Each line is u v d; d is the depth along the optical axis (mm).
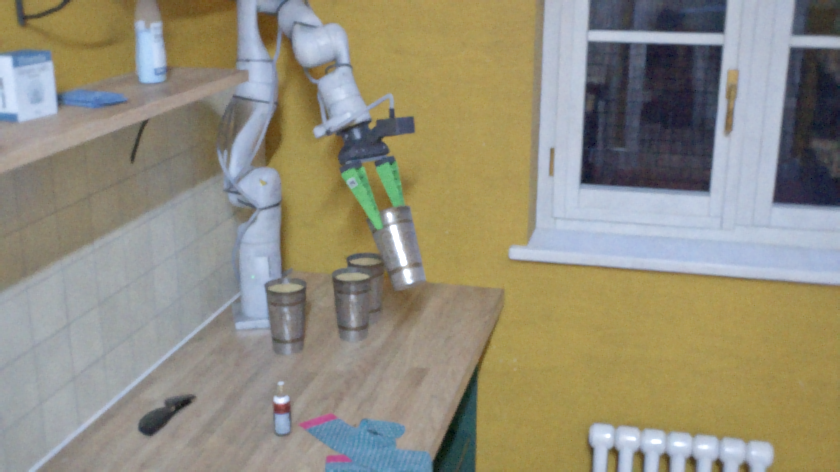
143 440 1763
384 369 2046
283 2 2051
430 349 2142
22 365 1615
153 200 1995
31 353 1637
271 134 2525
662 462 2535
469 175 2436
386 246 1885
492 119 2383
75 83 1717
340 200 2533
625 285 2425
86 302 1785
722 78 2381
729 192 2446
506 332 2532
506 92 2357
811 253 2405
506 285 2496
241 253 2230
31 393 1645
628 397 2506
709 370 2437
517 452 2622
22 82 1413
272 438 1772
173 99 1635
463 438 2580
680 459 2386
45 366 1678
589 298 2455
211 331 2230
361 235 2547
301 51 1905
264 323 2245
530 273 2472
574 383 2529
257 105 2155
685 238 2514
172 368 2046
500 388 2581
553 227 2586
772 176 2430
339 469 1652
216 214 2286
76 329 1760
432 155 2443
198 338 2192
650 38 2401
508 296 2503
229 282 2384
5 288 1558
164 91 1674
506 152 2398
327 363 2072
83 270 1768
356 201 2524
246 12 2130
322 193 2539
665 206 2501
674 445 2383
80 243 1752
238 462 1693
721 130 2416
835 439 2414
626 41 2417
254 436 1779
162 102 1600
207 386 1968
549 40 2452
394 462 1688
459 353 2122
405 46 2381
